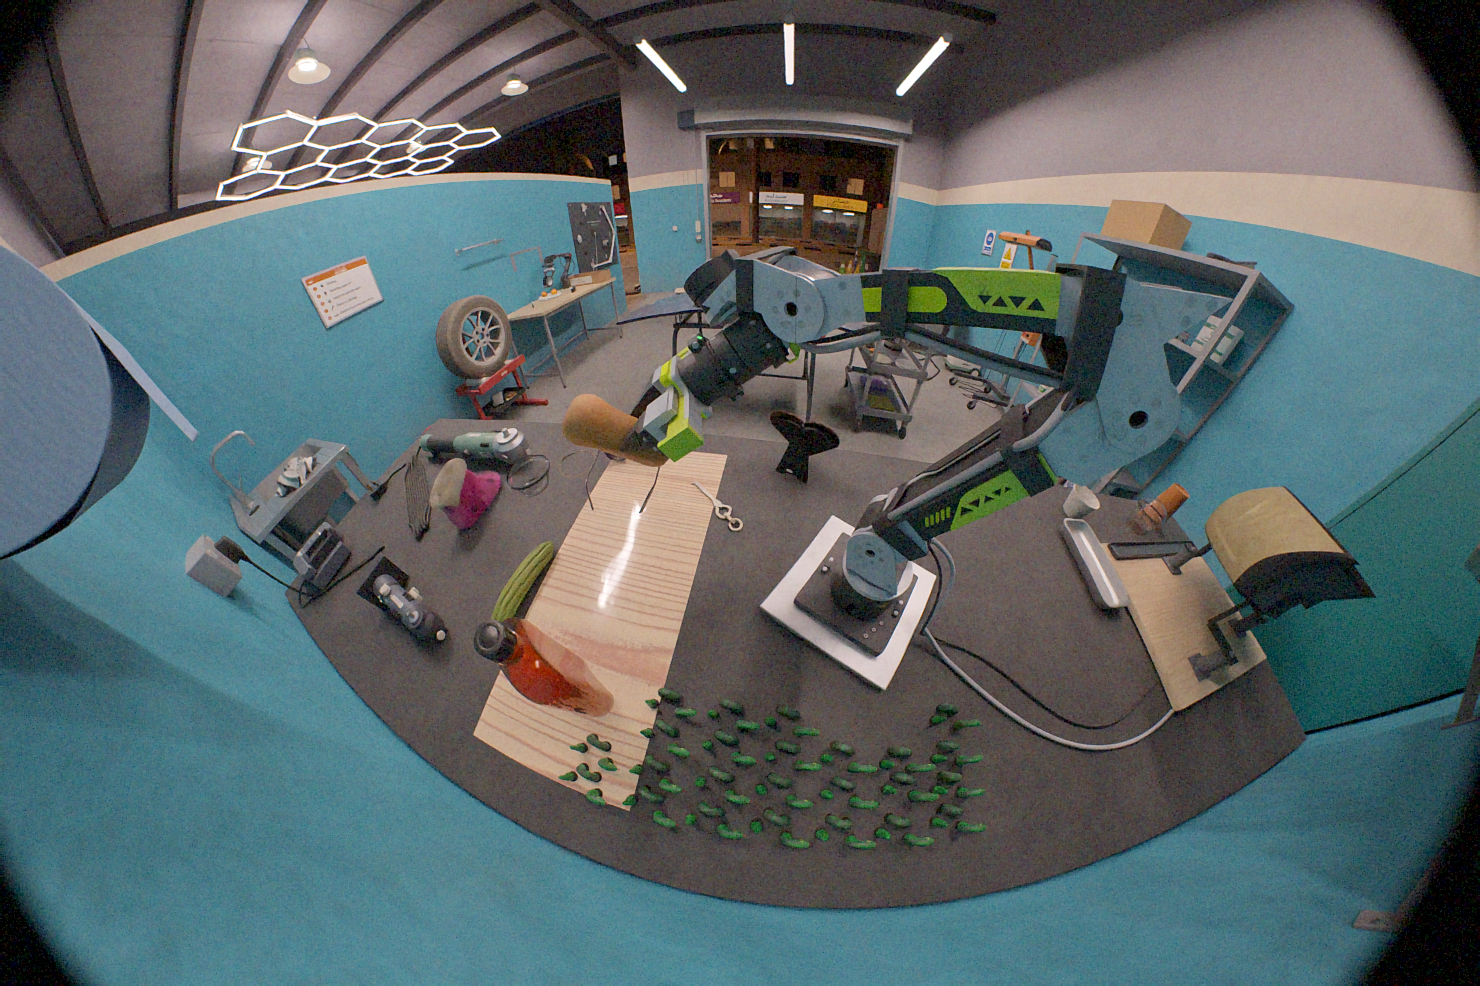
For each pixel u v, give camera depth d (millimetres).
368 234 948
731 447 663
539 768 253
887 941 91
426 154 3390
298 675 183
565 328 3345
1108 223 755
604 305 4052
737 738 288
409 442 1686
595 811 225
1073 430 122
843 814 218
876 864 170
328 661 288
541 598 424
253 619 184
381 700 264
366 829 80
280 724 98
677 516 537
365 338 1181
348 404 1168
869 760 260
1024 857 125
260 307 530
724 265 245
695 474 608
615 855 190
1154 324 61
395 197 995
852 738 283
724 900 165
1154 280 706
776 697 330
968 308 133
